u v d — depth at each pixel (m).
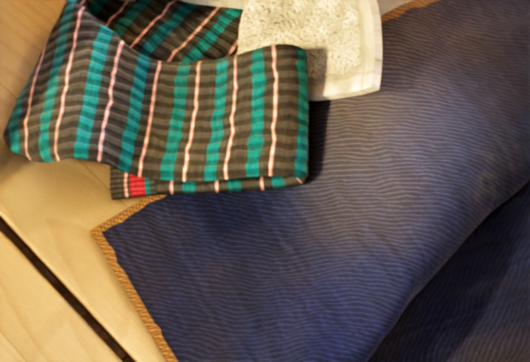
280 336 0.396
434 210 0.399
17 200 0.456
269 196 0.441
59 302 0.430
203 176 0.439
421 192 0.404
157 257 0.433
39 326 0.426
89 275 0.435
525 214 0.425
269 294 0.415
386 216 0.405
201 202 0.444
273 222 0.434
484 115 0.425
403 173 0.412
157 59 0.476
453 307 0.409
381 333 0.379
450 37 0.450
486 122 0.423
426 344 0.403
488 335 0.402
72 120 0.440
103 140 0.438
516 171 0.419
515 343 0.398
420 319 0.408
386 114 0.429
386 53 0.442
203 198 0.445
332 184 0.427
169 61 0.475
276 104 0.435
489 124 0.422
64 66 0.458
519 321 0.402
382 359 0.402
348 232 0.410
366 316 0.381
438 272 0.417
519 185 0.422
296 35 0.463
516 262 0.415
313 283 0.404
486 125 0.422
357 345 0.375
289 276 0.415
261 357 0.397
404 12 0.449
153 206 0.445
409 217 0.400
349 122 0.433
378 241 0.400
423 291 0.414
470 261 0.418
